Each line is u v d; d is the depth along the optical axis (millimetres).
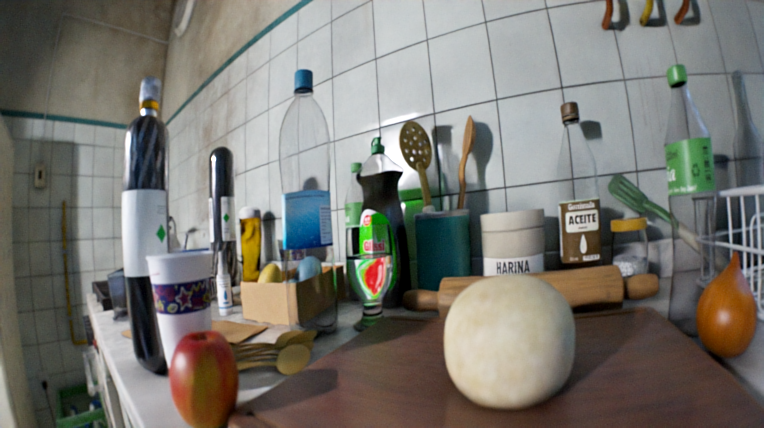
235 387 211
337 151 796
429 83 660
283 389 235
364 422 188
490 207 593
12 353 490
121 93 1351
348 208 653
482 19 590
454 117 631
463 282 419
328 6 820
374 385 239
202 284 263
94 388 535
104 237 1245
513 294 195
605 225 467
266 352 374
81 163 1111
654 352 168
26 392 575
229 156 628
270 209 943
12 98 653
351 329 462
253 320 526
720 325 124
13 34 592
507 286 206
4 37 535
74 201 1068
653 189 409
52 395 788
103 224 1243
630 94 429
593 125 476
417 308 454
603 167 468
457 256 506
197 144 1257
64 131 997
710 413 80
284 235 436
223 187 613
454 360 207
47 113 886
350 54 775
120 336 370
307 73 456
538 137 538
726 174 305
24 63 699
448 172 640
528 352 168
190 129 1311
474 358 188
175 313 238
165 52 1636
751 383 80
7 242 577
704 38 313
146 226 270
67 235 1018
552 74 517
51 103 905
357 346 330
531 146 546
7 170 571
